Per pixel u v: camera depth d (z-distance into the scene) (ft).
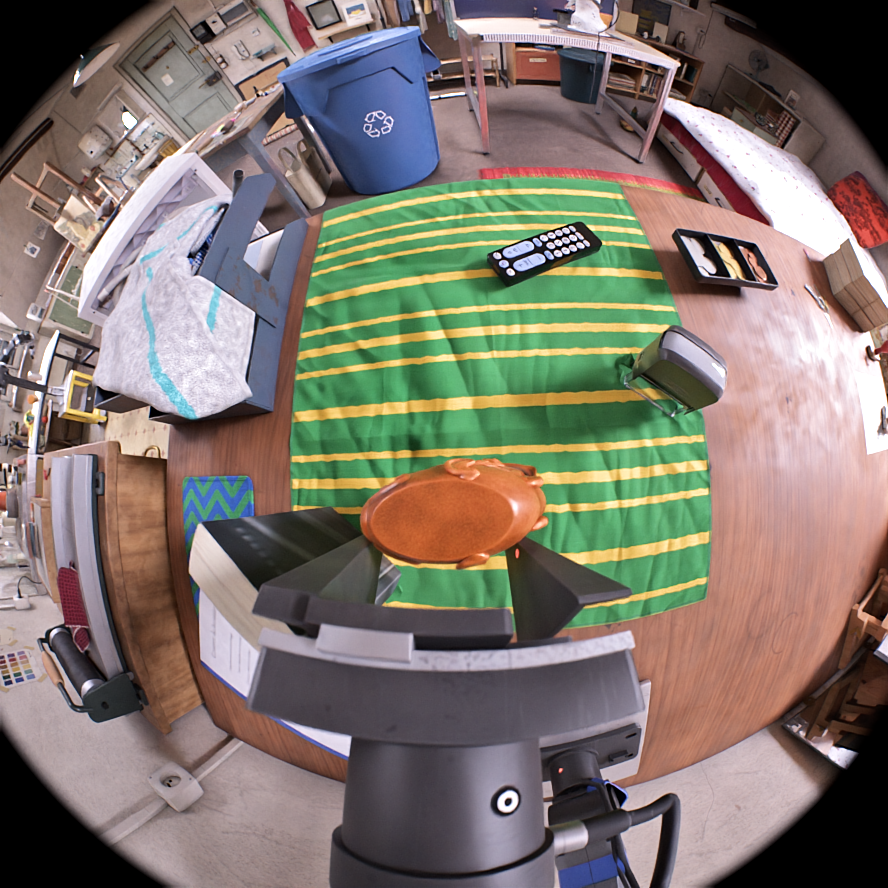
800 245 0.740
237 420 1.169
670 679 0.709
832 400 0.655
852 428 0.587
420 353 1.050
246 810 0.477
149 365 0.577
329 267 1.192
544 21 1.572
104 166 3.322
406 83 2.227
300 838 0.415
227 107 4.205
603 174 3.603
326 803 0.687
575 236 0.943
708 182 2.845
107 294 1.468
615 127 3.756
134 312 0.689
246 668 0.990
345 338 1.115
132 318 0.684
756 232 0.834
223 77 2.943
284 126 5.664
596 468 0.895
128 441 4.781
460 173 4.062
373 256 1.156
